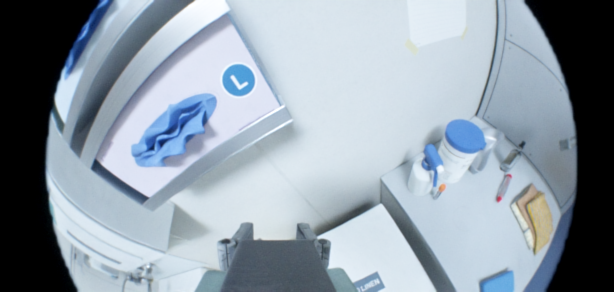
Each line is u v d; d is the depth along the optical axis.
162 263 0.469
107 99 0.074
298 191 0.413
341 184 0.460
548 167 0.189
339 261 0.411
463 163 0.319
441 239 0.333
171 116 0.115
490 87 0.356
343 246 0.433
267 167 0.318
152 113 0.114
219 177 0.292
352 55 0.216
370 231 0.431
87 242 0.103
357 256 0.403
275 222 0.489
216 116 0.145
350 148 0.364
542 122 0.185
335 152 0.356
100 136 0.087
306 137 0.300
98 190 0.128
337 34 0.188
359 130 0.333
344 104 0.276
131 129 0.111
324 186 0.436
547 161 0.191
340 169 0.407
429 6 0.173
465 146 0.286
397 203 0.457
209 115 0.141
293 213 0.485
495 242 0.253
